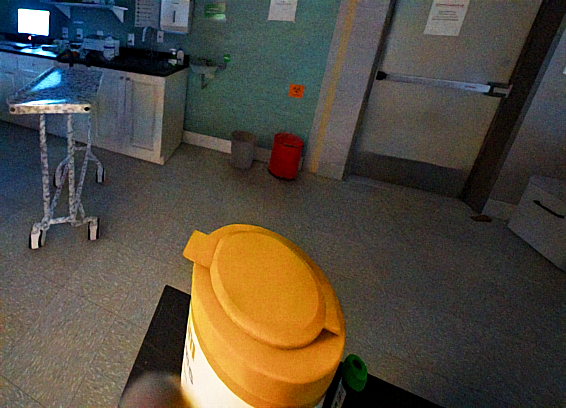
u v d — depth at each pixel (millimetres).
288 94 2203
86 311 1047
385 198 1985
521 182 1785
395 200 1971
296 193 1952
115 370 877
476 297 1248
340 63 2019
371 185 2148
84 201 1674
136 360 260
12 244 1320
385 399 247
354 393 217
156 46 2547
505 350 1035
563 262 1435
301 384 145
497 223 1805
